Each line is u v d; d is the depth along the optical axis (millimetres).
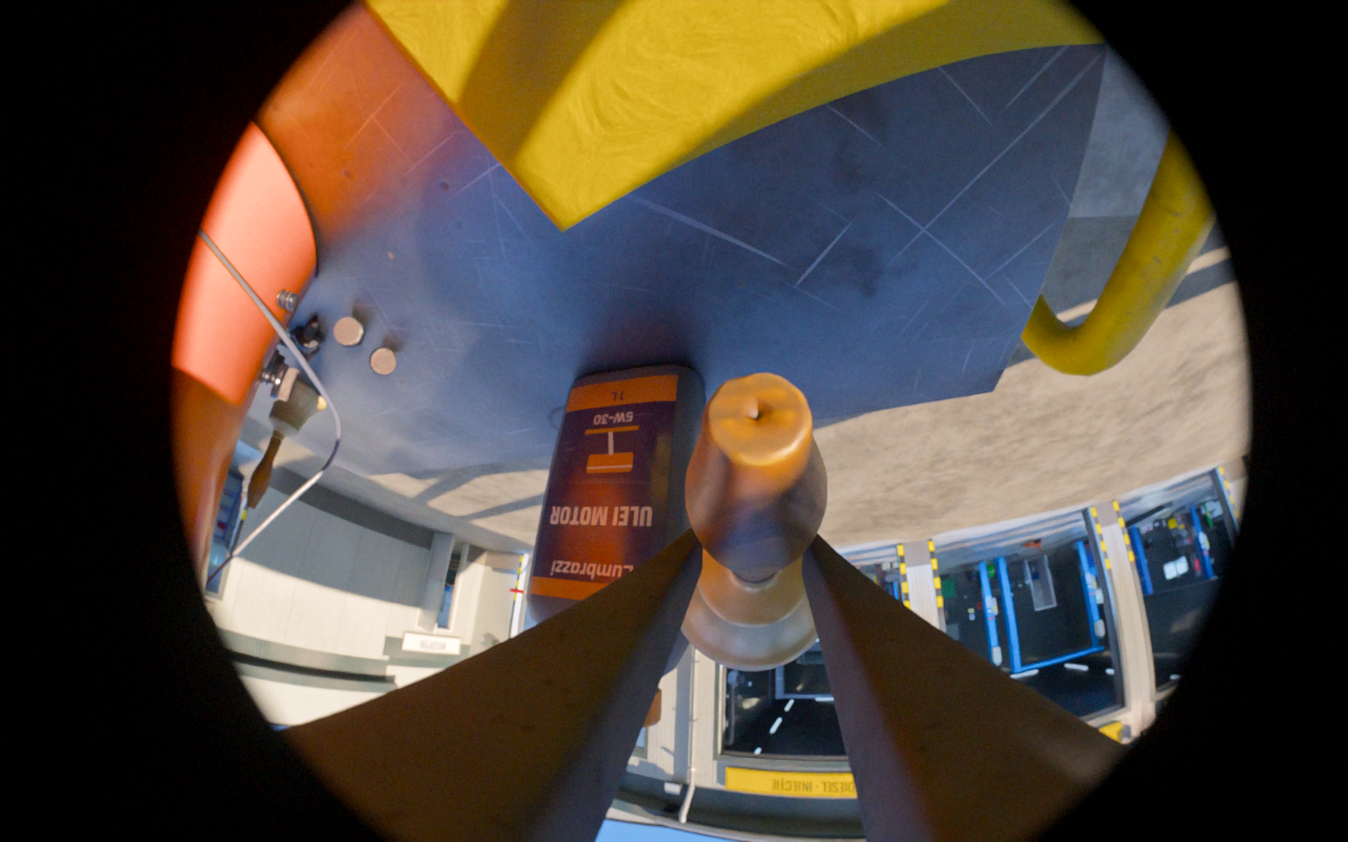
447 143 126
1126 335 295
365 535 5250
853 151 136
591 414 257
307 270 154
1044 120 103
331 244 160
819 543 77
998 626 10523
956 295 200
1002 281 186
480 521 5001
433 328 235
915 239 171
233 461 4482
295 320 213
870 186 149
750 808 3879
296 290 149
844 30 93
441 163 134
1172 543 8427
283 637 3201
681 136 135
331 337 236
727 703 7086
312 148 107
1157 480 3529
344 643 4206
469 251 181
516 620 6946
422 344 251
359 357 262
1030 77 89
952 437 2208
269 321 117
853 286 203
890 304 213
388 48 82
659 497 214
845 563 64
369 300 205
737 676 7235
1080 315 1195
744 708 8137
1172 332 1147
